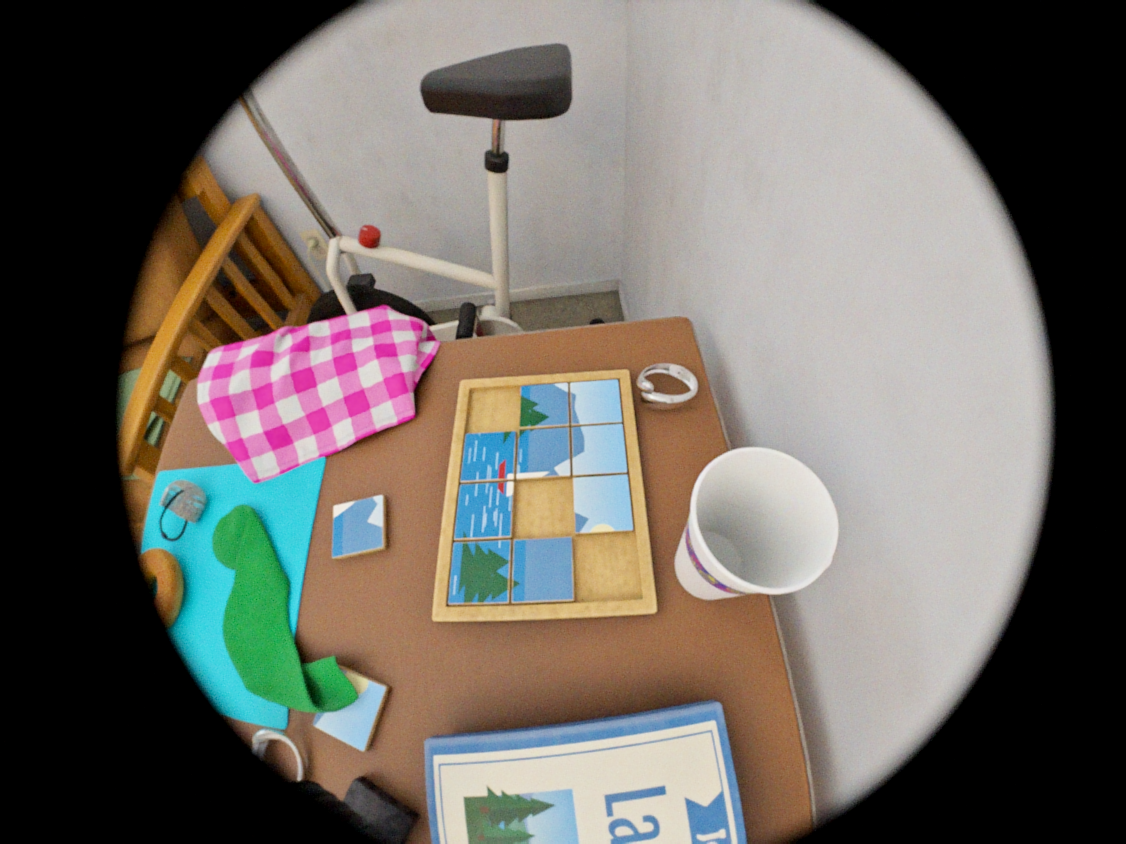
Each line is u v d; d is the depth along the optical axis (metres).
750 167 0.400
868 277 0.256
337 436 0.466
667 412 0.472
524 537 0.403
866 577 0.287
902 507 0.246
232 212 1.002
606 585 0.377
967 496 0.193
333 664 0.333
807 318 0.339
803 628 0.391
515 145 1.077
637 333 0.534
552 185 1.192
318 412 0.462
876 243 0.243
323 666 0.334
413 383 0.488
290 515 0.426
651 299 1.004
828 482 0.333
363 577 0.394
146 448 0.682
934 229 0.194
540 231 1.325
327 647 0.360
